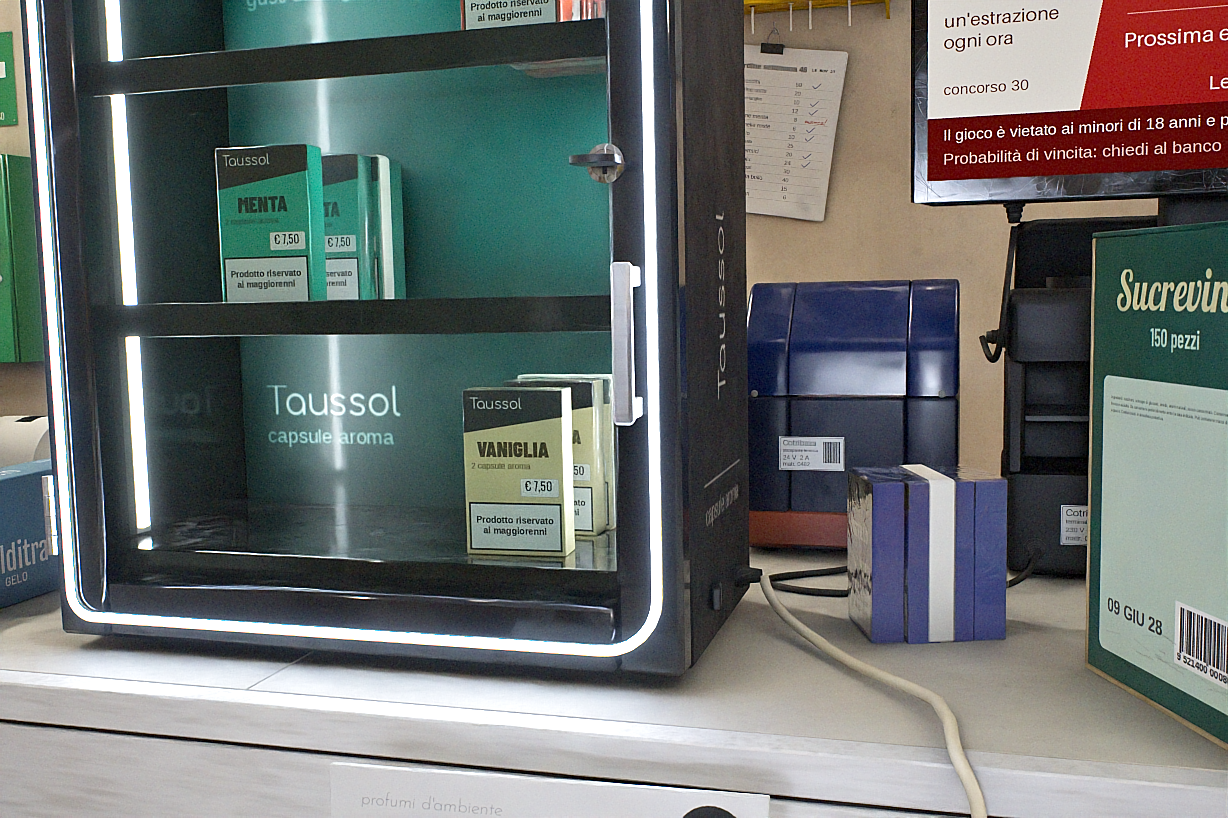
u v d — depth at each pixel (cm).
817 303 96.8
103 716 66.5
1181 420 57.1
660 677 66.6
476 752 60.2
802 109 219.3
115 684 67.5
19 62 267.3
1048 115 85.8
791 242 223.5
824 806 55.6
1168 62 83.5
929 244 216.7
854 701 62.1
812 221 222.1
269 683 67.1
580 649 64.1
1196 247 55.5
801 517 94.9
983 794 53.4
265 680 67.6
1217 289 54.1
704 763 56.9
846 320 95.0
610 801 52.5
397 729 61.4
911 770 54.2
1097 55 84.8
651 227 60.7
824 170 219.1
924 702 61.7
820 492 94.5
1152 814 51.5
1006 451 86.4
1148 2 83.7
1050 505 85.7
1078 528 85.3
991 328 215.1
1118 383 62.4
